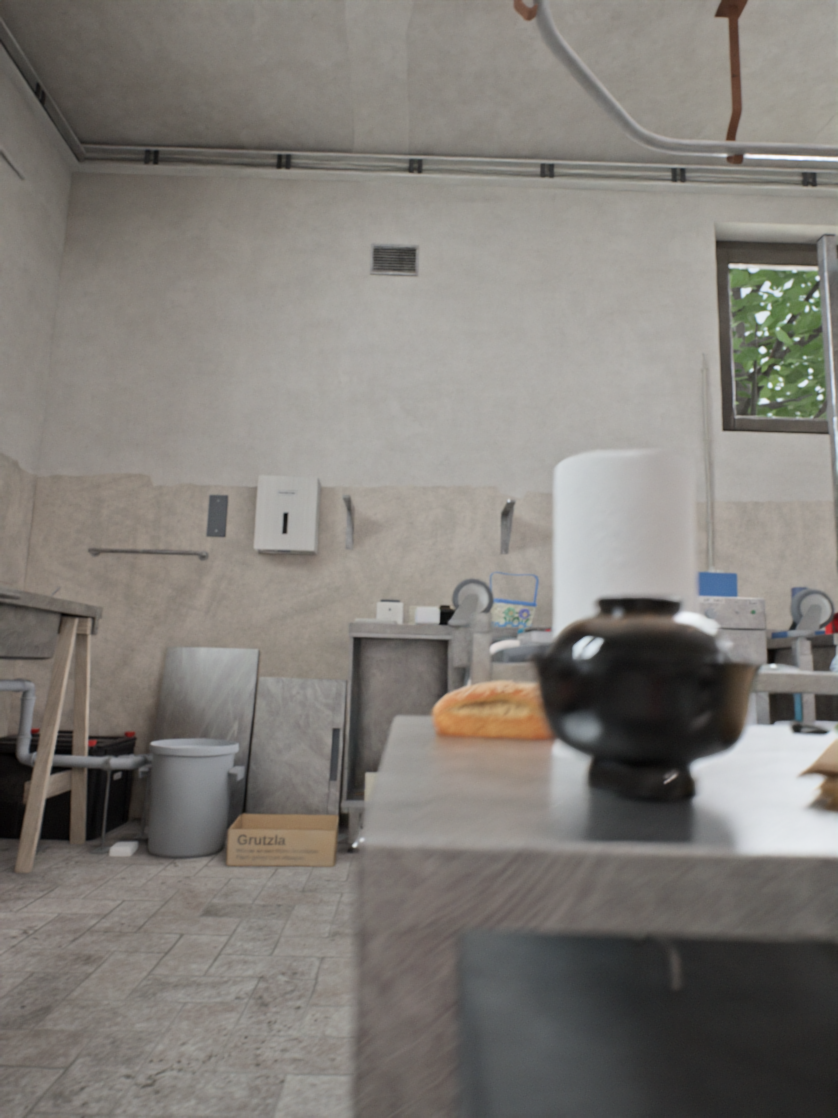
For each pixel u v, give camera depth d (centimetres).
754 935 24.9
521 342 346.5
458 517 332.4
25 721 261.0
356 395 341.4
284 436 337.8
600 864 25.1
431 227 355.4
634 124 252.6
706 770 45.6
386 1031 26.1
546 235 355.4
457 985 26.4
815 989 49.3
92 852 252.1
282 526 318.5
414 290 350.1
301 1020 137.3
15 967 157.1
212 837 254.5
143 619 323.5
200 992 147.8
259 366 343.1
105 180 357.5
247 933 181.1
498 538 331.1
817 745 64.3
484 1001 46.0
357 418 339.6
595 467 51.9
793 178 359.1
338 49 298.2
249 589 326.2
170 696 312.5
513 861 25.1
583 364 345.1
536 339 346.8
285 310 347.7
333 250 352.9
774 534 332.8
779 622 326.5
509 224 356.1
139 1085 114.6
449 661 274.5
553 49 221.2
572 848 25.2
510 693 62.7
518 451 337.9
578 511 52.5
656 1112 35.0
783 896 25.0
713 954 54.9
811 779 43.0
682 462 52.0
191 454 336.0
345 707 315.9
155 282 349.2
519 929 24.8
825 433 356.4
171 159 356.2
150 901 203.2
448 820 28.6
